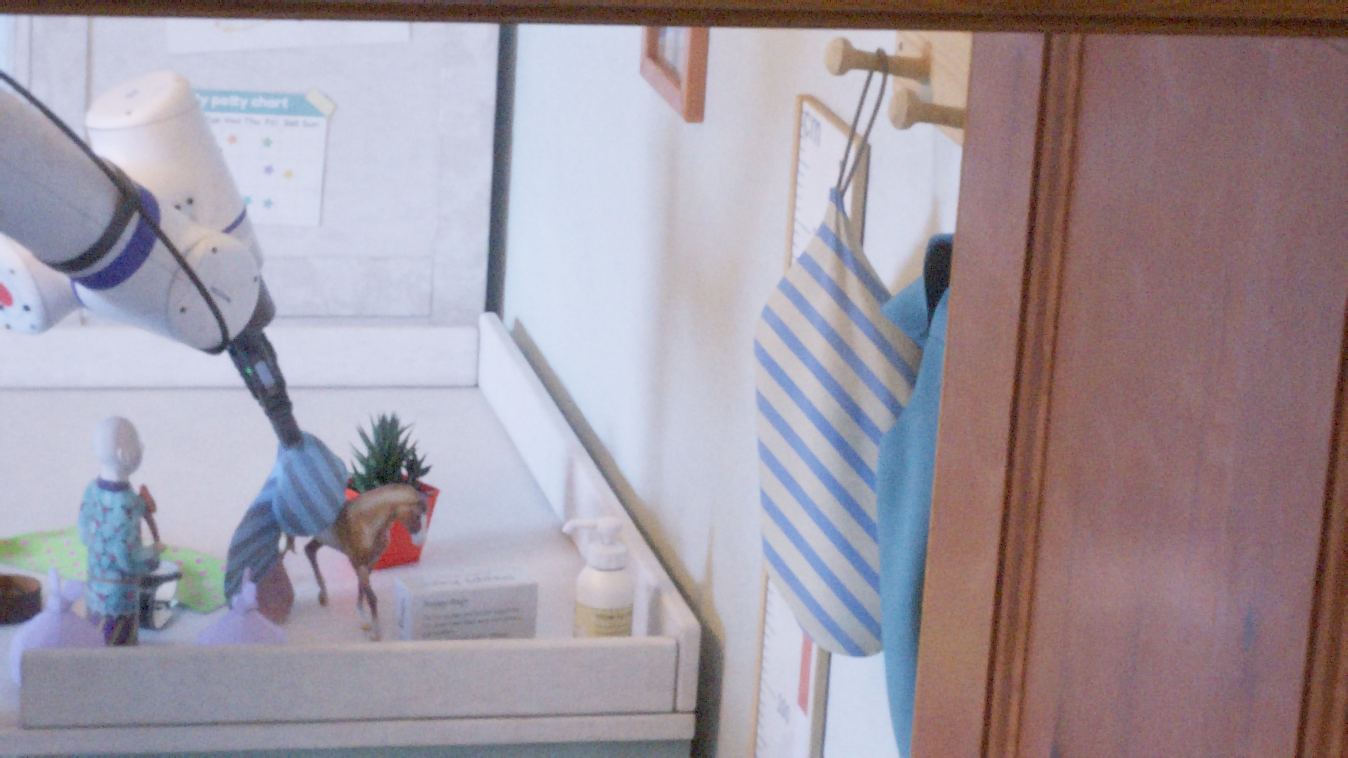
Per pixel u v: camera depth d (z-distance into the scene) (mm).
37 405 4298
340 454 4198
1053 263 1941
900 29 1040
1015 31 1047
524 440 4202
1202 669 1775
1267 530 1674
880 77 3039
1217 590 1727
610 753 3539
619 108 3943
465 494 4094
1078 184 1915
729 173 3506
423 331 4432
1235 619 1708
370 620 3713
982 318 2014
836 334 2835
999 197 1986
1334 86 1602
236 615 3487
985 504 2013
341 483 3640
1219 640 1725
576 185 4148
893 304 2587
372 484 3847
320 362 4415
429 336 4435
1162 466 1817
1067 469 1935
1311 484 1630
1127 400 1857
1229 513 1713
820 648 3178
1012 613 1996
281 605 3702
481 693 3481
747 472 3448
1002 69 1979
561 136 4223
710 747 3585
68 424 4240
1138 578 1847
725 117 3519
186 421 4276
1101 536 1892
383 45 4414
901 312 2584
